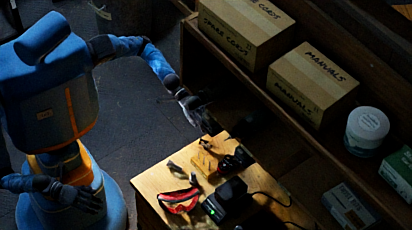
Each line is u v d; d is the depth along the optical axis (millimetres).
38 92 2713
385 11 1991
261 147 2413
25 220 3530
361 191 1958
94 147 4048
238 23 2175
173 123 4179
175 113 4225
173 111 4234
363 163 2021
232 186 2726
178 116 4212
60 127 2909
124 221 3667
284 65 2104
